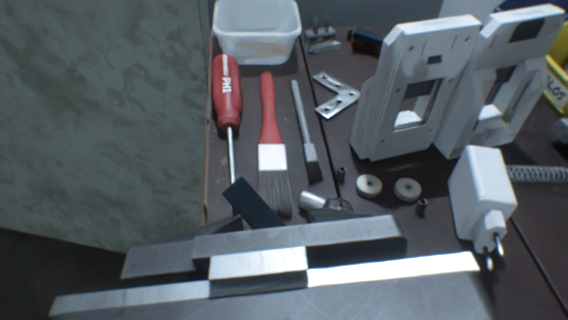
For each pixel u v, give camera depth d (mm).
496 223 282
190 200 953
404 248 99
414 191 347
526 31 320
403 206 344
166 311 92
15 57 745
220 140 391
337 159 379
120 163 907
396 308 87
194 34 634
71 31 678
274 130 390
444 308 86
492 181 299
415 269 94
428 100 354
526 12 316
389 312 86
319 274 96
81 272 1176
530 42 331
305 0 910
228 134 380
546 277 304
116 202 1025
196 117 760
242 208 190
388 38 297
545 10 320
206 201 339
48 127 868
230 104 393
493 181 299
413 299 88
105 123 823
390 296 89
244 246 98
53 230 1204
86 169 950
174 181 914
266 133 386
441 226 331
